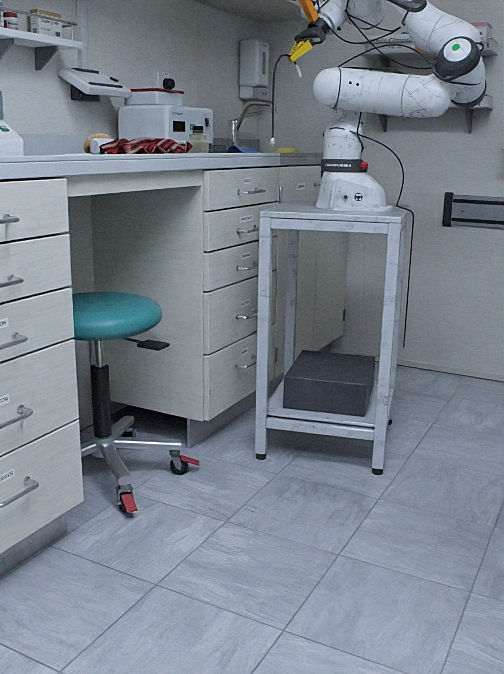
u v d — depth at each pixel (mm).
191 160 1825
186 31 2502
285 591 1473
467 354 2869
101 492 1881
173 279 2044
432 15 1834
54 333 1459
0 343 1329
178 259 2019
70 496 1578
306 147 2992
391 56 2669
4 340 1337
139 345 1768
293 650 1297
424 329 2932
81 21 2003
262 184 2205
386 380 1924
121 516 1762
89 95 2060
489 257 2738
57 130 2007
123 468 1795
